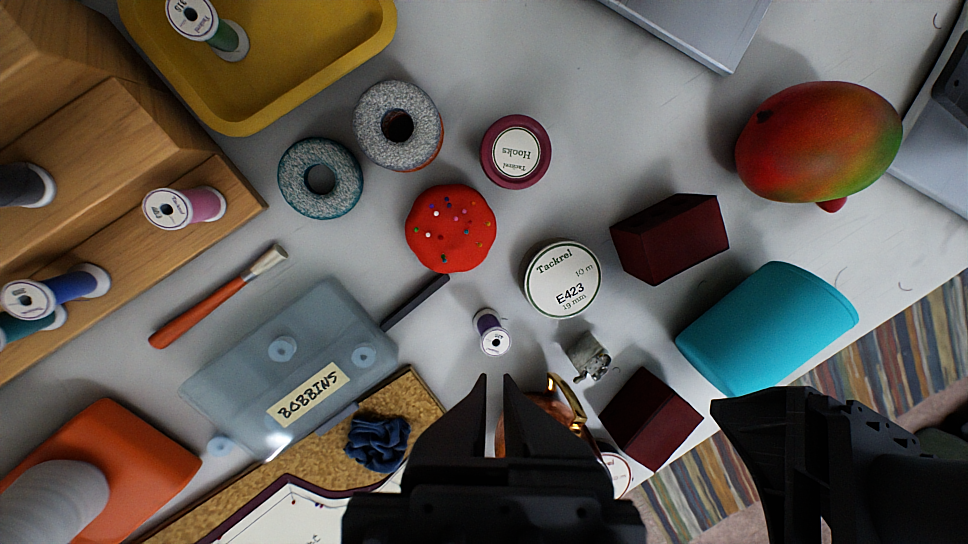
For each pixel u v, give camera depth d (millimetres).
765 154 299
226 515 347
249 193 283
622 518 98
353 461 354
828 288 311
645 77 325
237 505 346
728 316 339
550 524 96
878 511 181
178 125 250
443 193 289
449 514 96
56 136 222
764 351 316
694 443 431
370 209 315
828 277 405
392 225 321
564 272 330
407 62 293
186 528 343
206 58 269
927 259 419
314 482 353
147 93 241
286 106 263
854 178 290
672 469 1429
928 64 364
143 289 288
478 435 129
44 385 308
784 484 222
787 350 314
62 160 225
